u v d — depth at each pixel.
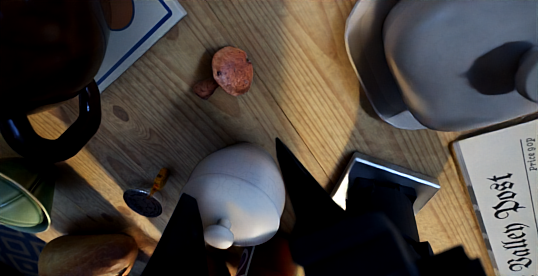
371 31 0.204
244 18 0.222
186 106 0.282
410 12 0.162
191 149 0.314
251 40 0.231
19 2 0.144
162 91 0.277
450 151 0.256
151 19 0.226
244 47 0.236
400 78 0.174
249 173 0.240
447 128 0.180
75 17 0.168
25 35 0.149
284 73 0.243
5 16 0.140
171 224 0.162
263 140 0.288
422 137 0.253
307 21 0.215
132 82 0.277
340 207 0.096
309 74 0.239
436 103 0.169
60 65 0.171
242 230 0.253
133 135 0.318
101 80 0.270
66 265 0.390
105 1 0.202
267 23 0.221
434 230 0.316
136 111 0.297
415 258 0.098
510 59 0.143
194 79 0.262
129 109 0.298
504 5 0.135
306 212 0.111
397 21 0.168
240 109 0.272
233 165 0.242
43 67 0.164
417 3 0.162
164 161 0.333
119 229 0.441
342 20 0.210
